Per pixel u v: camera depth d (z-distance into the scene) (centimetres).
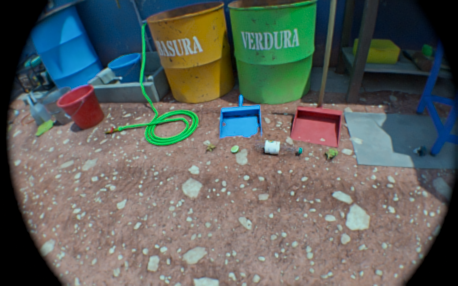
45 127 161.0
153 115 147.5
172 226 80.0
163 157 111.3
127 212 87.1
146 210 87.0
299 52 114.2
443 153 83.8
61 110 148.6
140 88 153.0
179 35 118.1
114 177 104.5
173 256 71.0
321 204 78.6
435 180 74.6
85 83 185.1
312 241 68.3
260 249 69.0
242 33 113.2
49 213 90.9
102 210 89.2
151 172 104.6
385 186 79.3
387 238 63.7
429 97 97.2
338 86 141.6
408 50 127.9
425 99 97.9
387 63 114.5
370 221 69.3
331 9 80.5
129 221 83.6
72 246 76.6
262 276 62.3
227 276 64.0
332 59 161.2
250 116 128.4
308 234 70.3
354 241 65.4
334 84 144.3
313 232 70.3
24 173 118.0
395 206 71.9
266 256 66.9
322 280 58.3
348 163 91.0
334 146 99.8
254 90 133.9
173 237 76.5
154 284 64.0
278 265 64.0
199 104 148.8
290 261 64.3
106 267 69.3
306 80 132.2
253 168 96.7
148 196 93.0
